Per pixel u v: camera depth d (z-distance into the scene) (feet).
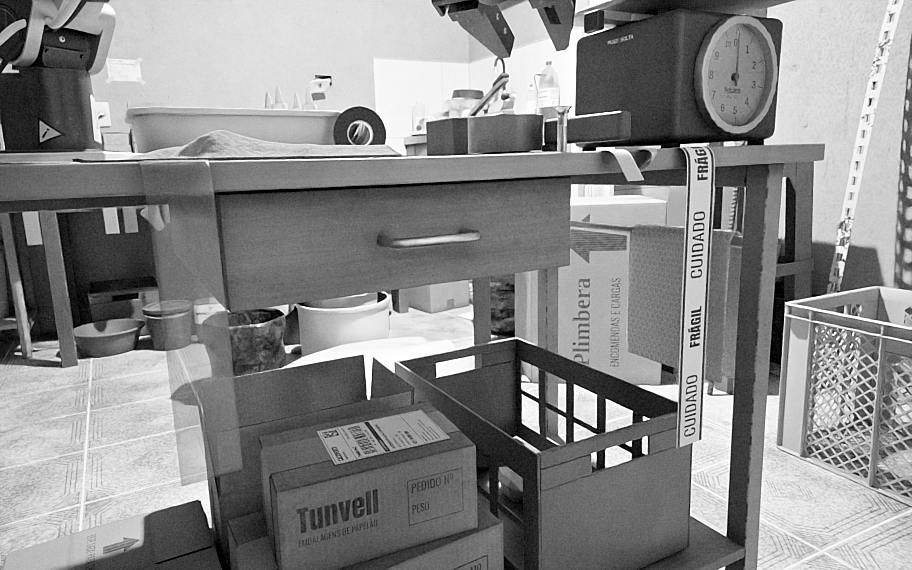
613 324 6.909
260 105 11.402
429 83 12.925
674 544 3.142
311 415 2.986
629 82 2.812
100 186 1.507
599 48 2.954
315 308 7.319
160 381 7.713
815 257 7.634
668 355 3.522
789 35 7.623
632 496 2.941
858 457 4.877
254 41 11.199
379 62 12.342
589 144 3.092
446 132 3.673
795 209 6.709
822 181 7.461
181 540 2.983
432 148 3.853
